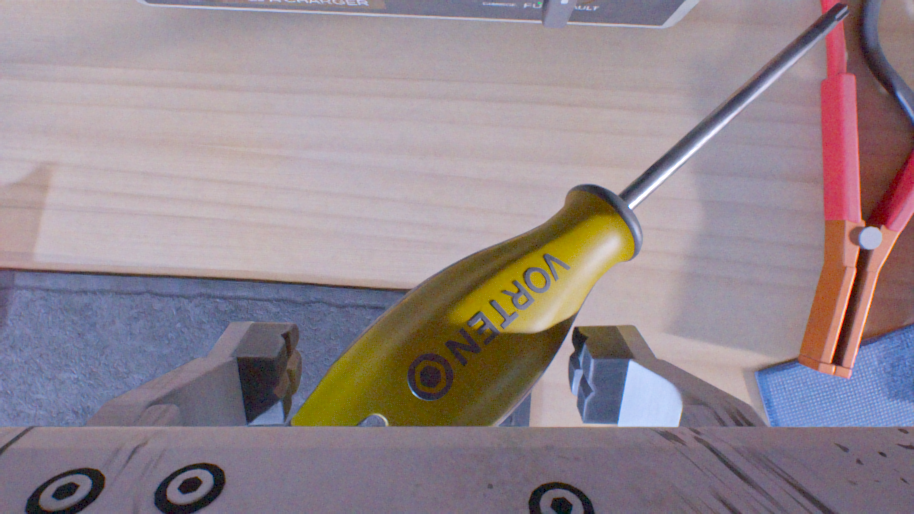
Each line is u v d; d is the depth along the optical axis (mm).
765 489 72
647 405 114
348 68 218
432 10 196
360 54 217
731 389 222
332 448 76
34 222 225
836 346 211
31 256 226
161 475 71
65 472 71
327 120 219
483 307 119
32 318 225
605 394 120
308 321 222
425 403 111
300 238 222
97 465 72
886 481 74
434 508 68
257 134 220
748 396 222
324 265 223
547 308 124
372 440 79
